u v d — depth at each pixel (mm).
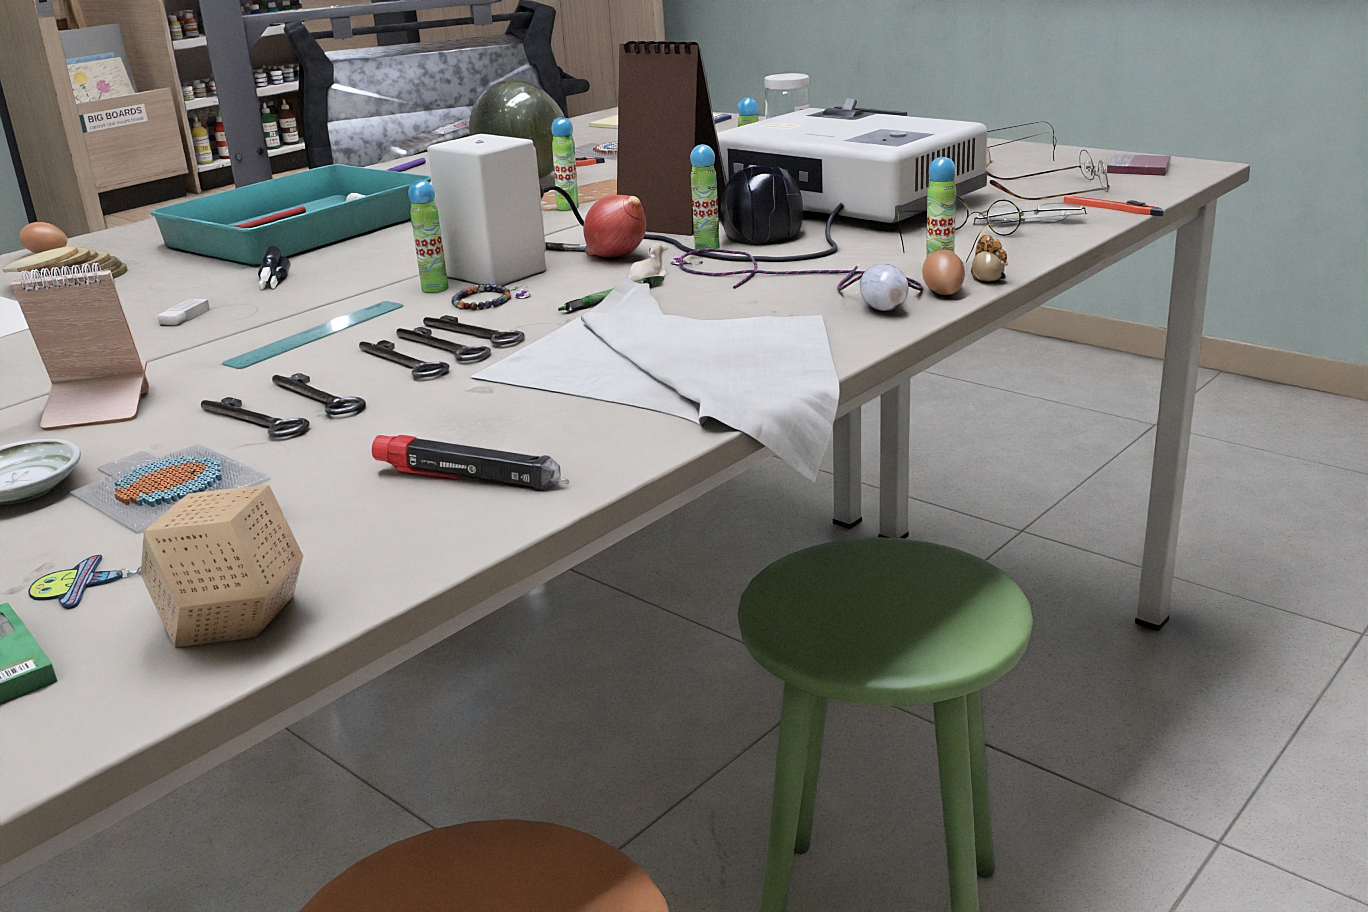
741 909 1549
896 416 2246
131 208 5334
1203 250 1783
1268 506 2404
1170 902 1517
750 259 1449
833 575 1377
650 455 985
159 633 784
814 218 1612
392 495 945
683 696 1957
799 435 1055
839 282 1348
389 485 961
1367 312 2765
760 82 3639
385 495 946
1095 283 3171
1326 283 2801
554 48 3540
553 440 1021
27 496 959
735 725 1883
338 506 933
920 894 1554
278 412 1110
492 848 1016
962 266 1288
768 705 1924
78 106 5050
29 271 1506
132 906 1606
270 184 1779
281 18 3042
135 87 5464
